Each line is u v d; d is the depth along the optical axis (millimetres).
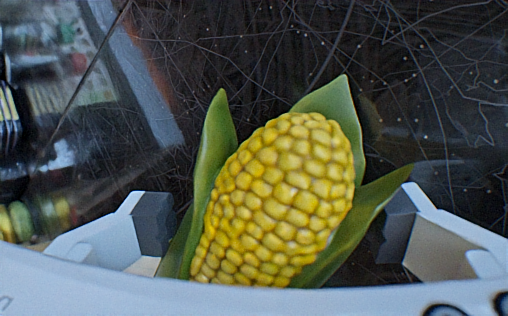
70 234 82
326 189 56
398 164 69
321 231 57
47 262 60
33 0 318
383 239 57
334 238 57
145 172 184
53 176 333
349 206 59
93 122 232
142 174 187
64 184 307
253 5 108
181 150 155
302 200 58
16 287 53
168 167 165
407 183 61
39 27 309
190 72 142
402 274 66
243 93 118
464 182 51
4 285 54
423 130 62
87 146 247
